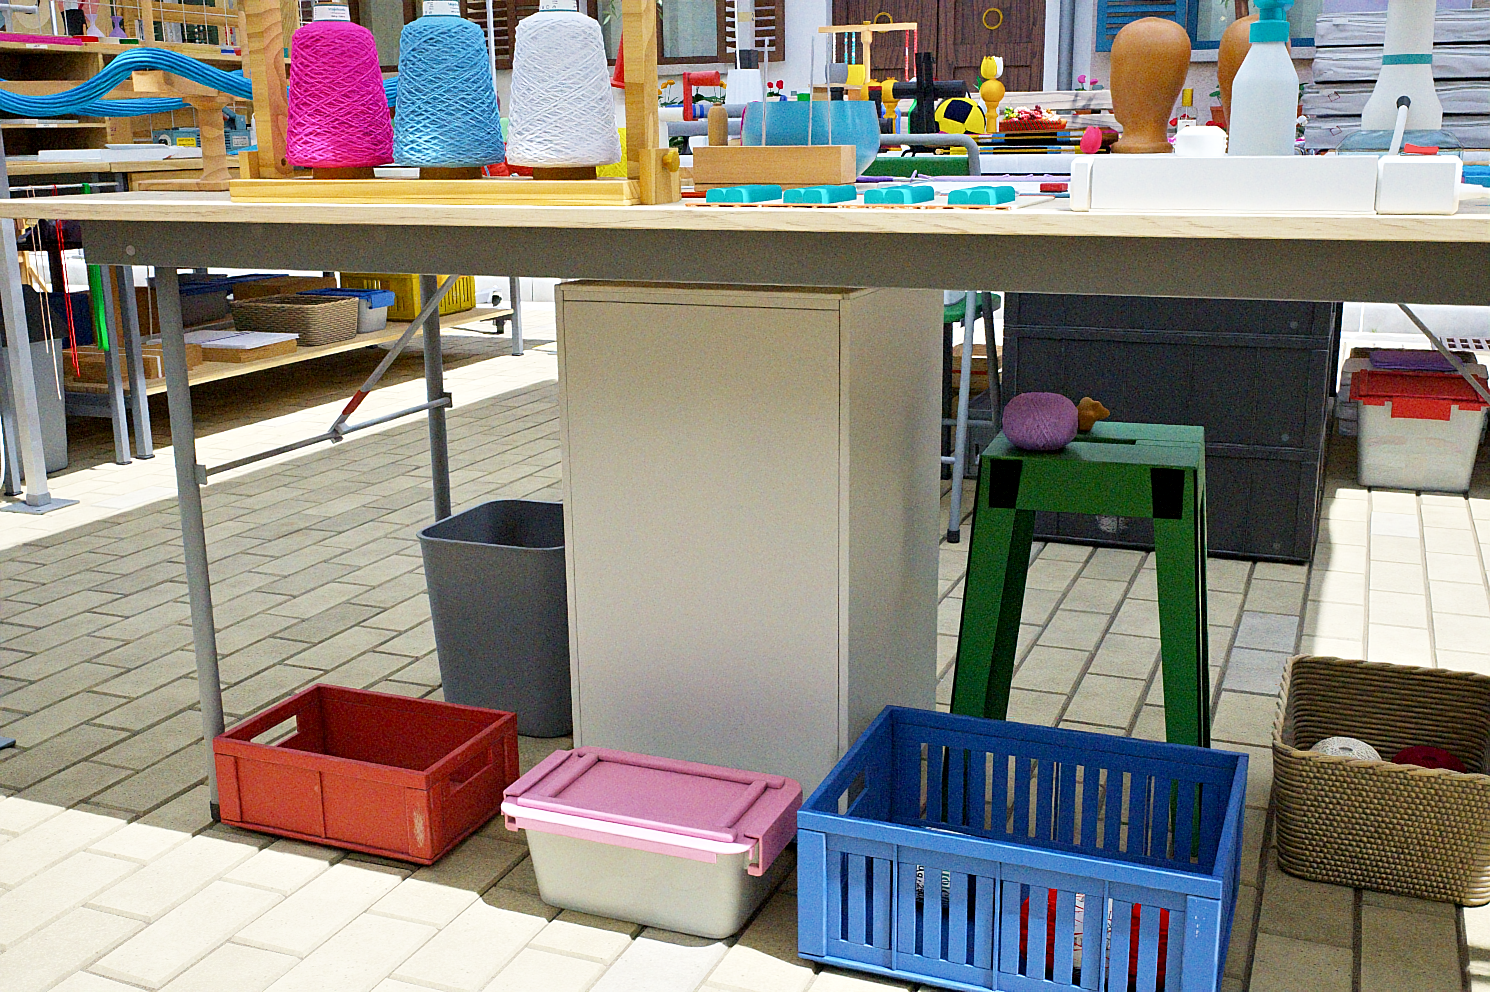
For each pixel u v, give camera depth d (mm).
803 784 1714
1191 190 1165
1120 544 2967
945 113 3897
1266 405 2807
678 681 1745
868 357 1634
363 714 1941
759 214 1289
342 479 3650
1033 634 2489
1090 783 1658
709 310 1622
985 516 1739
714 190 1325
